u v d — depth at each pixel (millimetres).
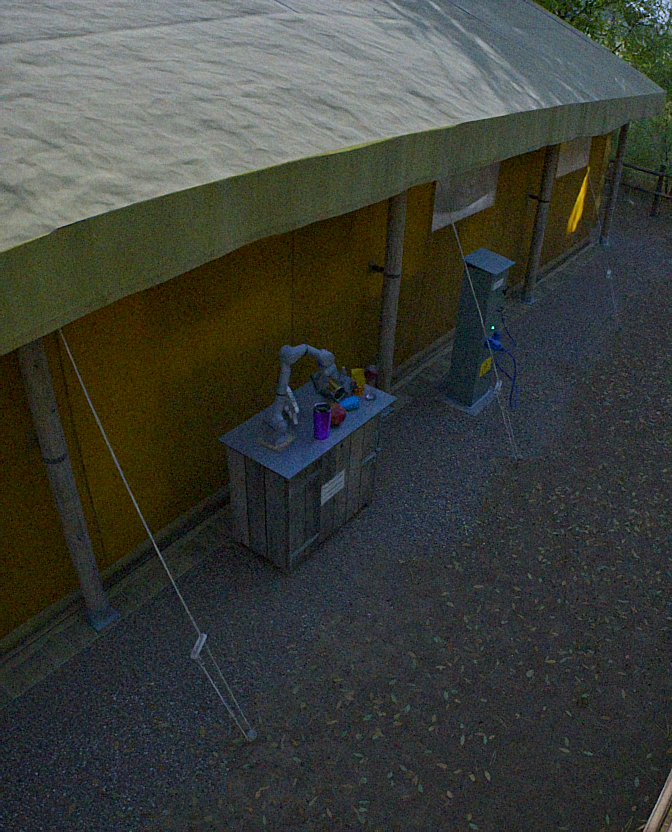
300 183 2771
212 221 2460
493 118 3938
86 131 2308
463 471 4434
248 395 3918
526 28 6519
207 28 3381
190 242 2409
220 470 3974
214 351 3538
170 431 3495
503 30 5852
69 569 3231
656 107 7227
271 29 3631
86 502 3172
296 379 4252
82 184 2108
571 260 7793
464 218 5284
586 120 5318
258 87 3016
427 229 4879
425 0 5535
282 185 2696
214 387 3649
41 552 3035
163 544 3735
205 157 2470
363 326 4670
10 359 2531
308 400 3659
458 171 3835
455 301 5730
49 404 2522
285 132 2820
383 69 3764
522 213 6243
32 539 2961
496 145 4089
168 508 3715
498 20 6199
